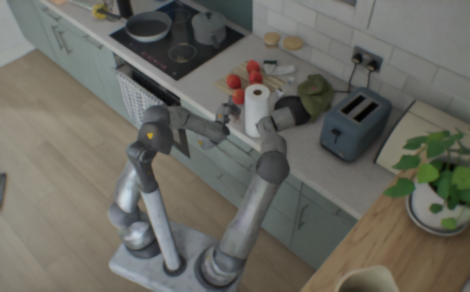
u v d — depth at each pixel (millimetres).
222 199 2661
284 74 2070
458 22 1160
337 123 1598
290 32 2102
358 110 1632
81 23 2408
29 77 3498
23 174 2826
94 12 2367
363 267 746
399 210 822
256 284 2292
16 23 3519
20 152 2955
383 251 765
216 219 2566
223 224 2542
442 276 732
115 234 2512
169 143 1037
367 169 1676
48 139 3031
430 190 715
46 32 3075
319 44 2011
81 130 3084
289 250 2421
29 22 3231
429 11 1201
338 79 2041
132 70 2365
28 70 3559
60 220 2585
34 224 2570
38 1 2794
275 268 2351
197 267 1464
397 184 726
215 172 2377
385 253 763
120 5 2325
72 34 2706
